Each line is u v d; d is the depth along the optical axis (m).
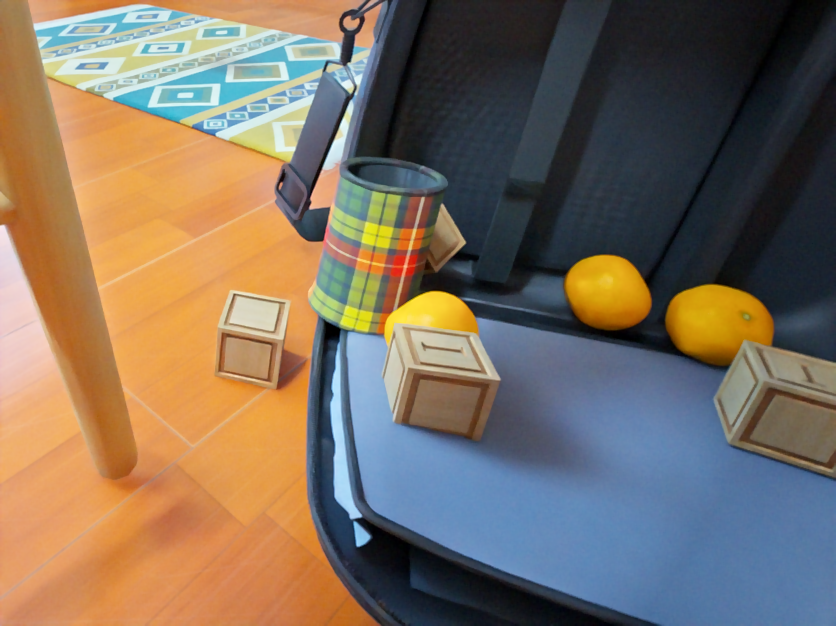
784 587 0.287
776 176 0.468
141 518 0.376
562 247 0.541
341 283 0.467
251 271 0.607
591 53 0.434
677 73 0.452
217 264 0.618
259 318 0.464
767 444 0.365
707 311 0.435
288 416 0.446
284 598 0.334
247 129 0.919
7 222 0.219
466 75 0.500
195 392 0.467
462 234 0.566
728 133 0.463
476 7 0.474
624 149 0.488
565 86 0.449
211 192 0.756
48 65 1.221
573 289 0.474
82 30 1.500
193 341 0.517
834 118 0.440
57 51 1.327
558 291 0.561
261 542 0.362
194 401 0.459
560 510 0.320
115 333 0.526
